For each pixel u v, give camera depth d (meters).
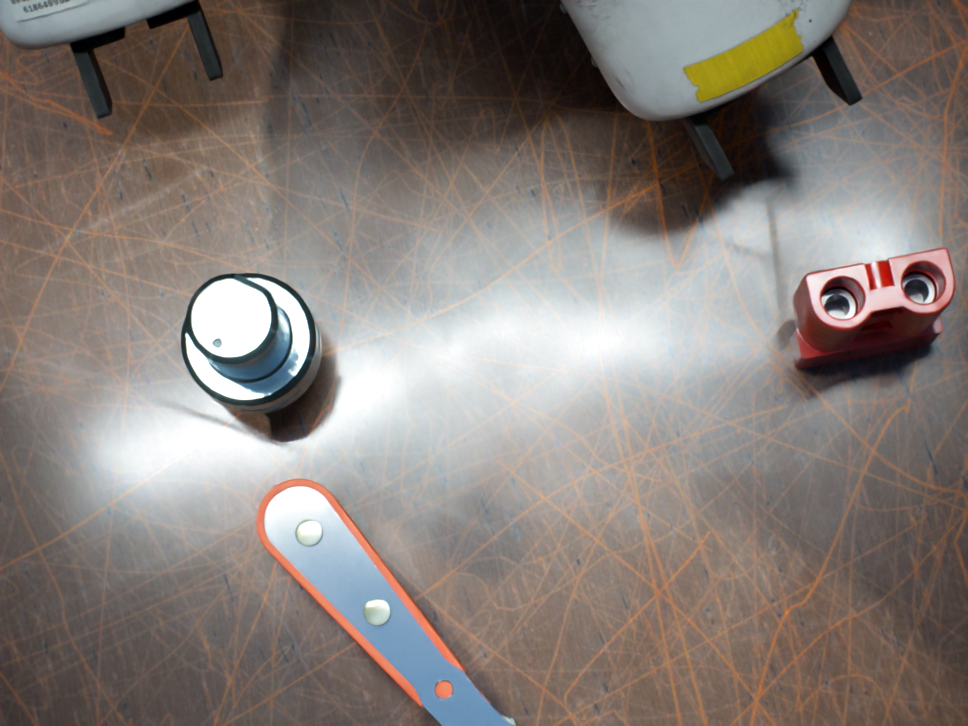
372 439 0.721
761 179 0.730
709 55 0.621
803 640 0.707
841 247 0.726
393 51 0.741
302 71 0.740
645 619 0.709
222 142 0.737
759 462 0.716
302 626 0.712
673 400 0.720
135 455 0.722
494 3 0.742
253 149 0.737
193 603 0.714
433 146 0.735
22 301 0.731
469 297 0.727
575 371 0.722
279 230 0.732
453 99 0.737
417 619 0.697
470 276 0.728
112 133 0.739
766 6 0.617
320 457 0.720
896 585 0.709
